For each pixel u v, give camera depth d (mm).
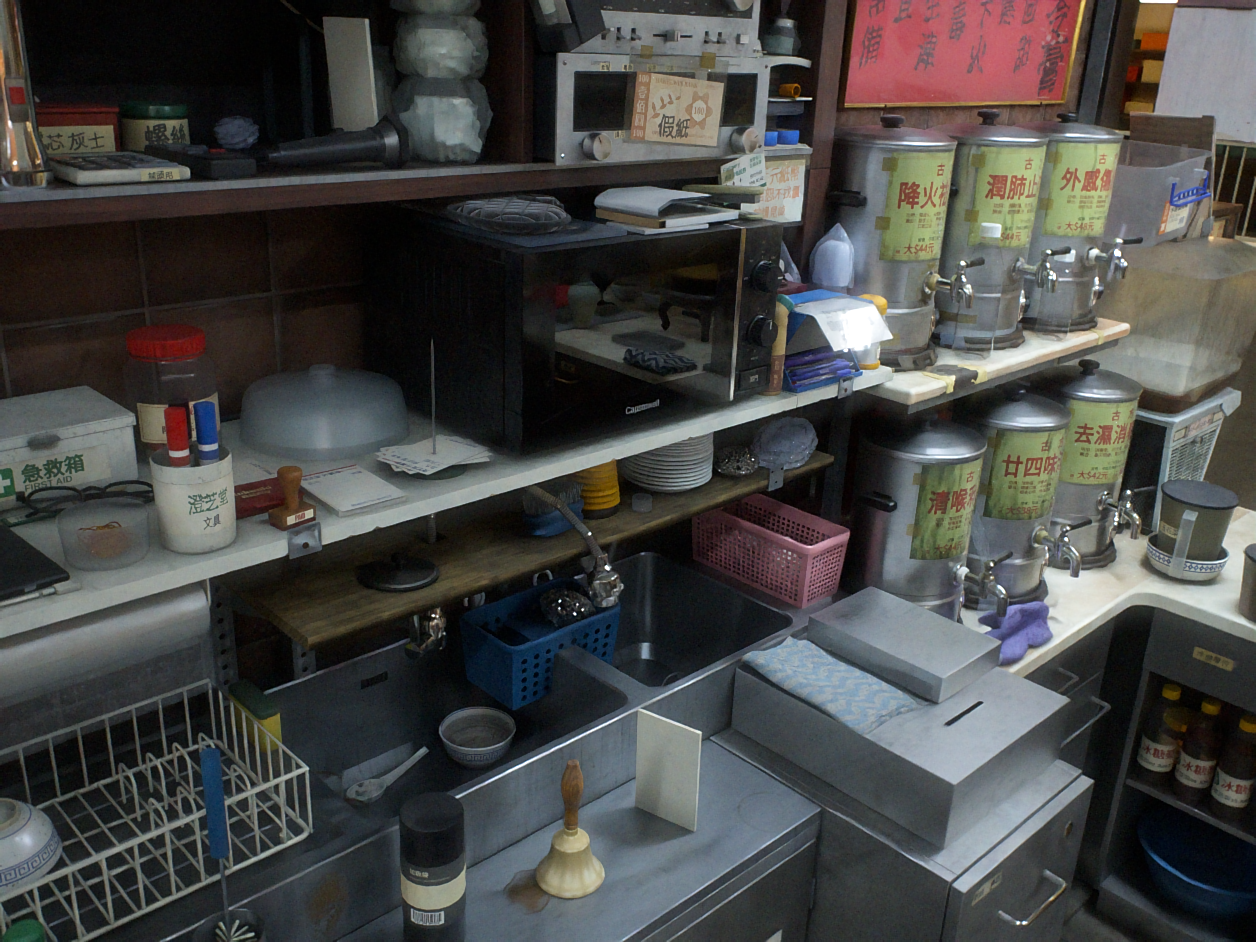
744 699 1656
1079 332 2104
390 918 1303
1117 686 2407
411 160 1329
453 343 1335
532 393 1270
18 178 989
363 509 1158
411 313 1385
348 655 1621
